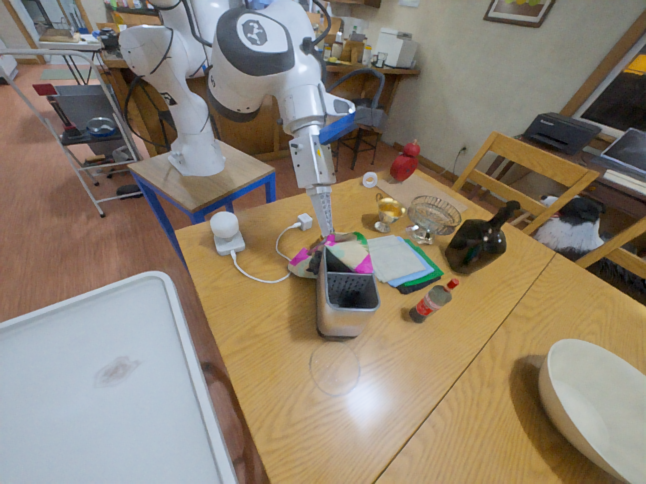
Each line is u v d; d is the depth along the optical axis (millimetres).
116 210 1653
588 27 1523
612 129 1644
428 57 2412
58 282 1218
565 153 1620
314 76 346
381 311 506
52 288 1191
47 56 4088
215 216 505
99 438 301
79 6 3775
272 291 507
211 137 738
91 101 1701
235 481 283
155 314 426
